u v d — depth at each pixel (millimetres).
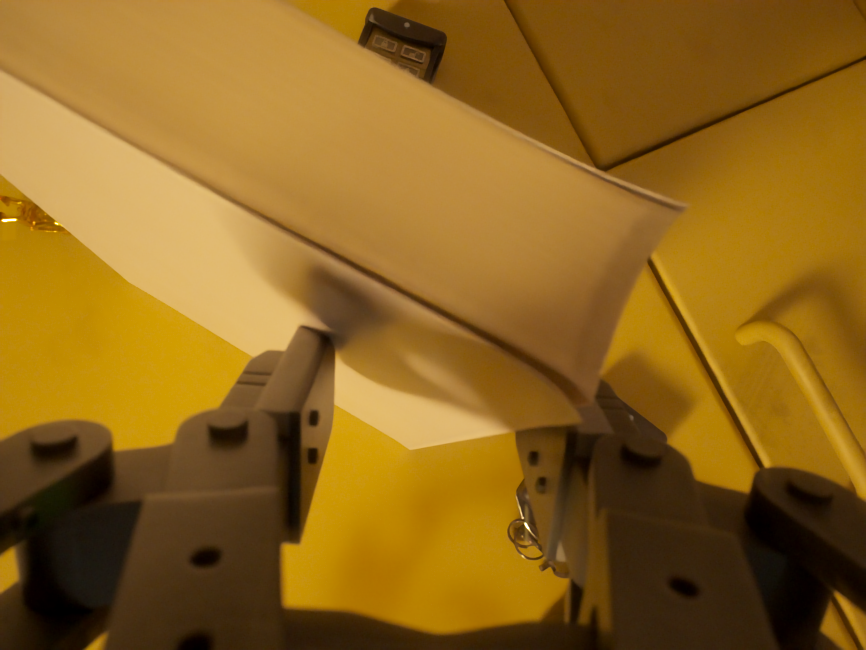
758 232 293
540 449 105
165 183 76
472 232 73
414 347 87
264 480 71
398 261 71
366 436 252
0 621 74
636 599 51
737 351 280
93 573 75
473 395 95
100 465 73
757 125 304
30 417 239
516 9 301
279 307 114
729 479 267
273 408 89
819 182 302
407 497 250
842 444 250
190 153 70
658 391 271
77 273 251
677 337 277
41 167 114
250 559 52
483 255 72
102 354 246
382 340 94
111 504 73
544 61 297
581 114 293
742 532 77
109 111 70
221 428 78
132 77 71
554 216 74
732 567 55
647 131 295
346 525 245
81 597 76
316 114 73
